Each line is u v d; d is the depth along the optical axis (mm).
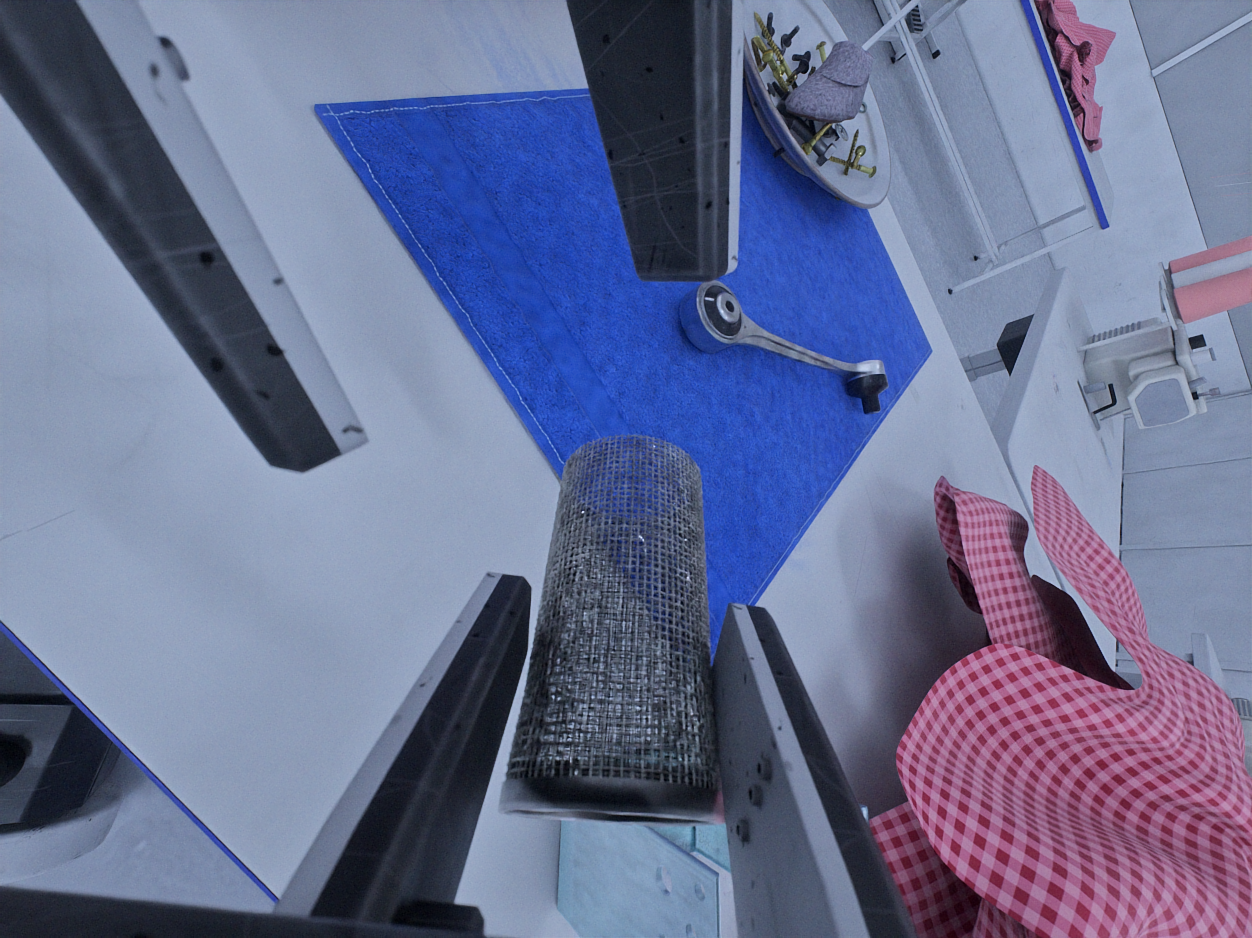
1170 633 3349
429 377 251
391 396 238
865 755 411
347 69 257
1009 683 342
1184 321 1062
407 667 220
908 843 312
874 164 576
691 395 362
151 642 174
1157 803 316
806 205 529
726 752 83
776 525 392
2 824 489
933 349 684
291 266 223
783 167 514
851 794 57
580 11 77
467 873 219
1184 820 313
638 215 89
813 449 446
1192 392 1126
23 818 474
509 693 84
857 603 448
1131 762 326
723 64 70
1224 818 305
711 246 84
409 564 229
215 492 192
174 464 186
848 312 540
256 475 201
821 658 401
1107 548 461
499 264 285
